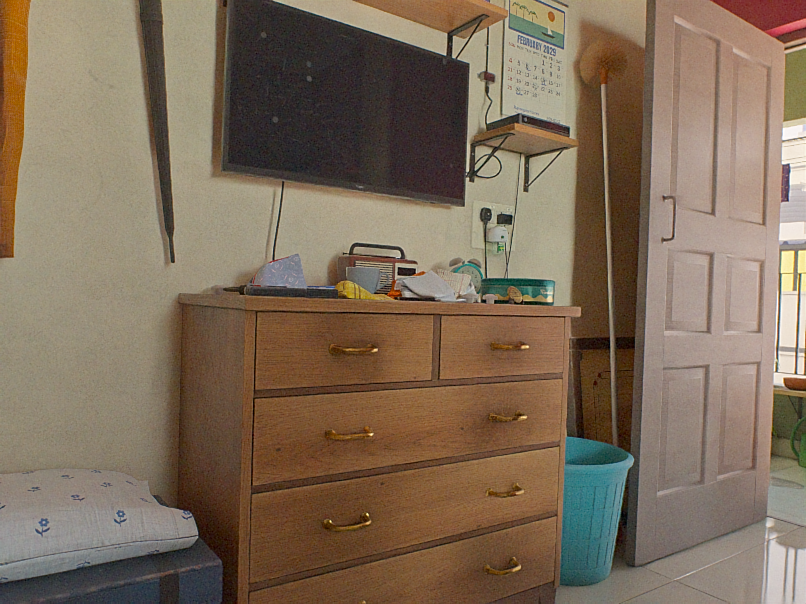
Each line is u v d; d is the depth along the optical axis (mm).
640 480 1876
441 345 1348
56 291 1304
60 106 1297
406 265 1670
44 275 1291
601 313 2334
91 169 1336
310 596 1184
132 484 1195
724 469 2176
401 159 1701
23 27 1196
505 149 2029
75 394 1331
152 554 1072
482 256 1985
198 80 1460
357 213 1718
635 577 1821
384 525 1277
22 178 1262
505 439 1466
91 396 1349
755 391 2291
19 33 1190
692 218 1996
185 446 1394
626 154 2394
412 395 1307
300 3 1602
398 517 1296
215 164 1490
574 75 2211
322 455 1190
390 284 1640
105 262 1357
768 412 2334
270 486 1133
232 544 1127
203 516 1275
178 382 1455
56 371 1309
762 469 2321
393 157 1686
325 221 1663
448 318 1357
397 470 1294
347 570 1229
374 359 1251
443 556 1369
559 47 2144
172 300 1442
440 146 1776
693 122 1994
